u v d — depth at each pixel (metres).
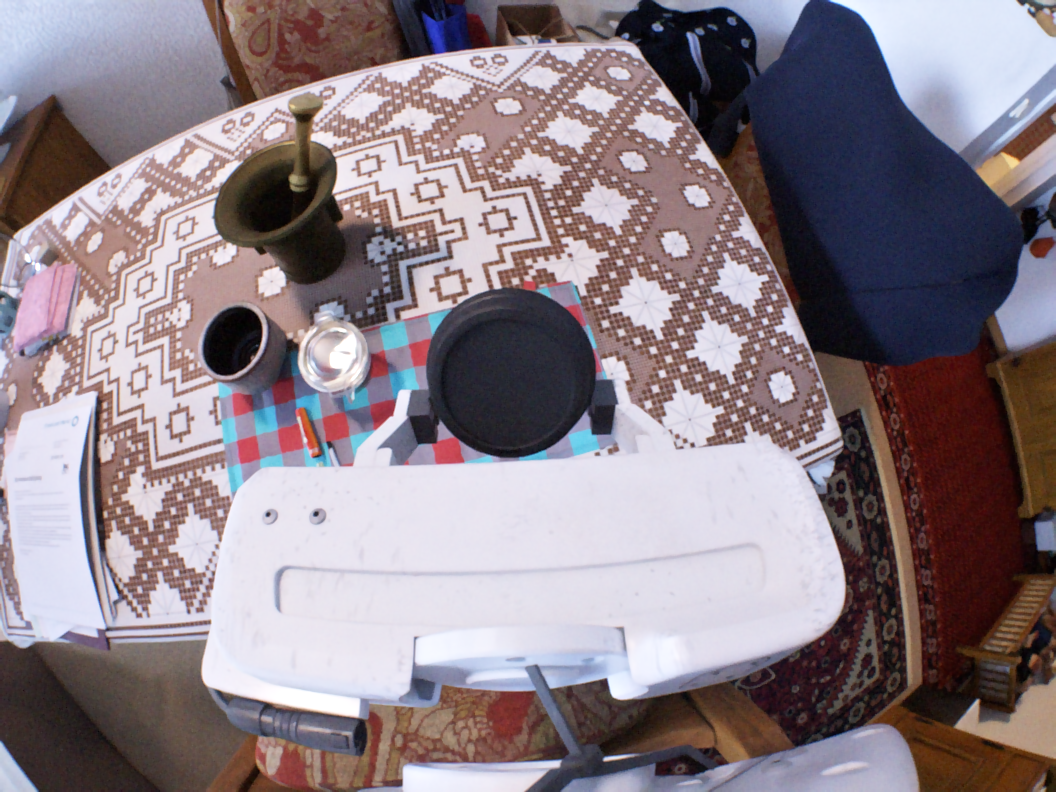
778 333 0.501
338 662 0.091
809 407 0.480
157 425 0.405
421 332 0.459
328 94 0.546
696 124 0.864
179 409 0.414
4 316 0.373
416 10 0.660
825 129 0.503
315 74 0.738
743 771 0.057
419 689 0.113
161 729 0.834
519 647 0.083
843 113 0.467
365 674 0.089
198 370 0.427
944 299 0.419
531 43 0.773
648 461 0.135
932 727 0.789
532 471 0.134
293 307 0.456
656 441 0.150
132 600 0.346
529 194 0.517
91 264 0.446
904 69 0.706
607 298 0.489
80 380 0.405
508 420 0.161
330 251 0.439
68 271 0.421
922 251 0.434
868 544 1.196
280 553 0.113
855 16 0.393
